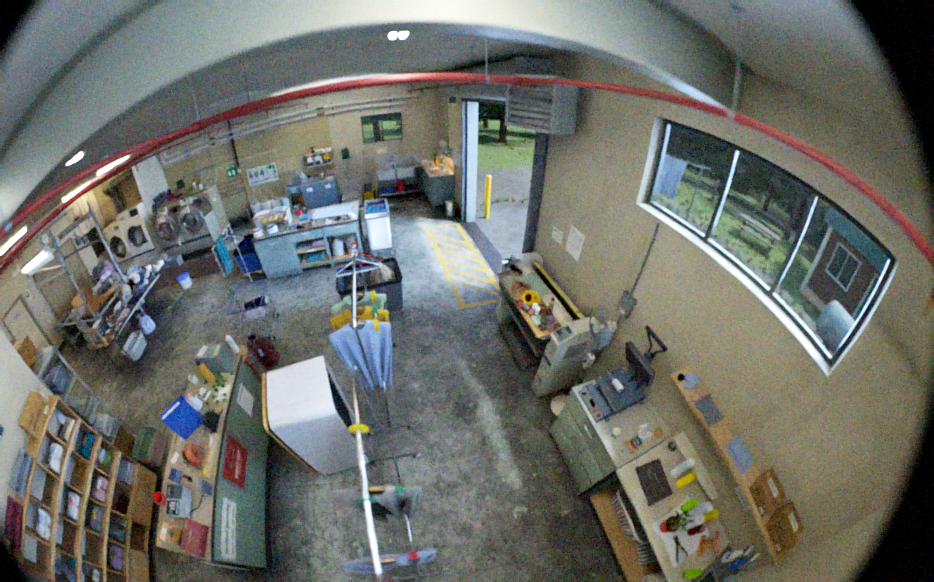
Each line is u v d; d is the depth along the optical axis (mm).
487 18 526
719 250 1280
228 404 1904
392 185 7947
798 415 621
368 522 855
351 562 830
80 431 1082
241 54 415
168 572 1026
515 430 2706
